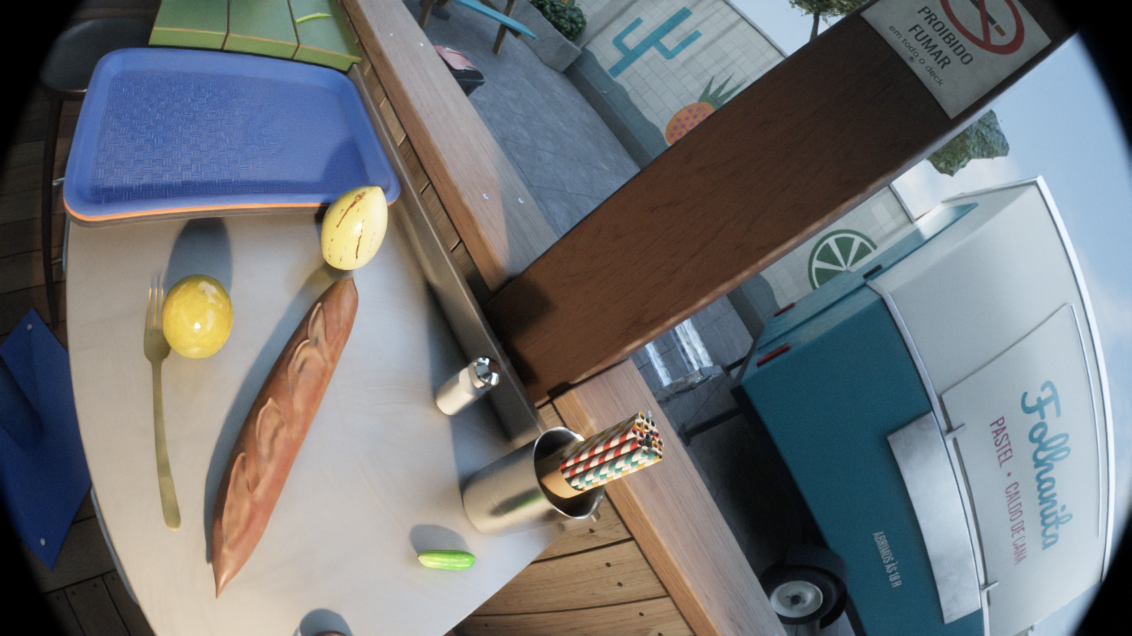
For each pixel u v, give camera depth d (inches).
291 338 13.24
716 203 14.13
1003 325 56.34
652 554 17.47
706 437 116.81
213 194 12.87
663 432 21.76
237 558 8.27
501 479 14.51
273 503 10.02
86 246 8.19
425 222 20.30
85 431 6.58
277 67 17.74
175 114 12.22
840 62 10.64
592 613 21.12
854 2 169.14
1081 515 42.01
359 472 13.57
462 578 14.03
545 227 24.15
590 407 18.48
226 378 11.40
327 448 13.14
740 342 194.00
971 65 7.79
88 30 11.55
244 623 7.85
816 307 104.26
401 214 21.23
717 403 135.13
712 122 13.59
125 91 9.97
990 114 177.27
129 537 6.45
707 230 14.48
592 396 19.00
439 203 21.76
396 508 13.85
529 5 220.72
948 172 231.83
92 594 15.25
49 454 17.40
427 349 18.82
